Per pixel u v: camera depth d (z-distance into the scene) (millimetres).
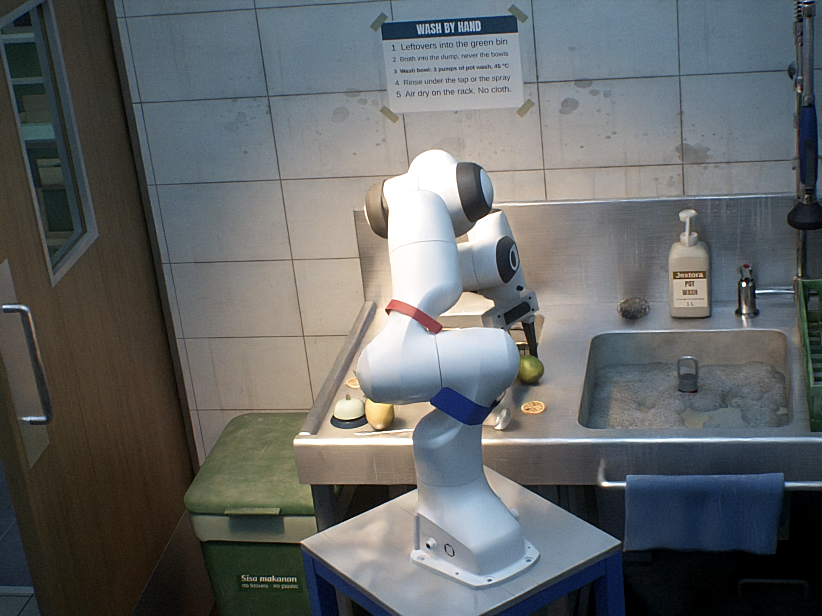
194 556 3897
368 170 3461
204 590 3967
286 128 3451
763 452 2810
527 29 3261
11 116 2909
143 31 3409
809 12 2773
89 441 3239
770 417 3070
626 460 2866
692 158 3321
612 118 3313
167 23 3392
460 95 3346
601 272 3445
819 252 3338
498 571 2462
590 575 2508
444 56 3314
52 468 3043
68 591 3098
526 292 3120
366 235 3504
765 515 2779
